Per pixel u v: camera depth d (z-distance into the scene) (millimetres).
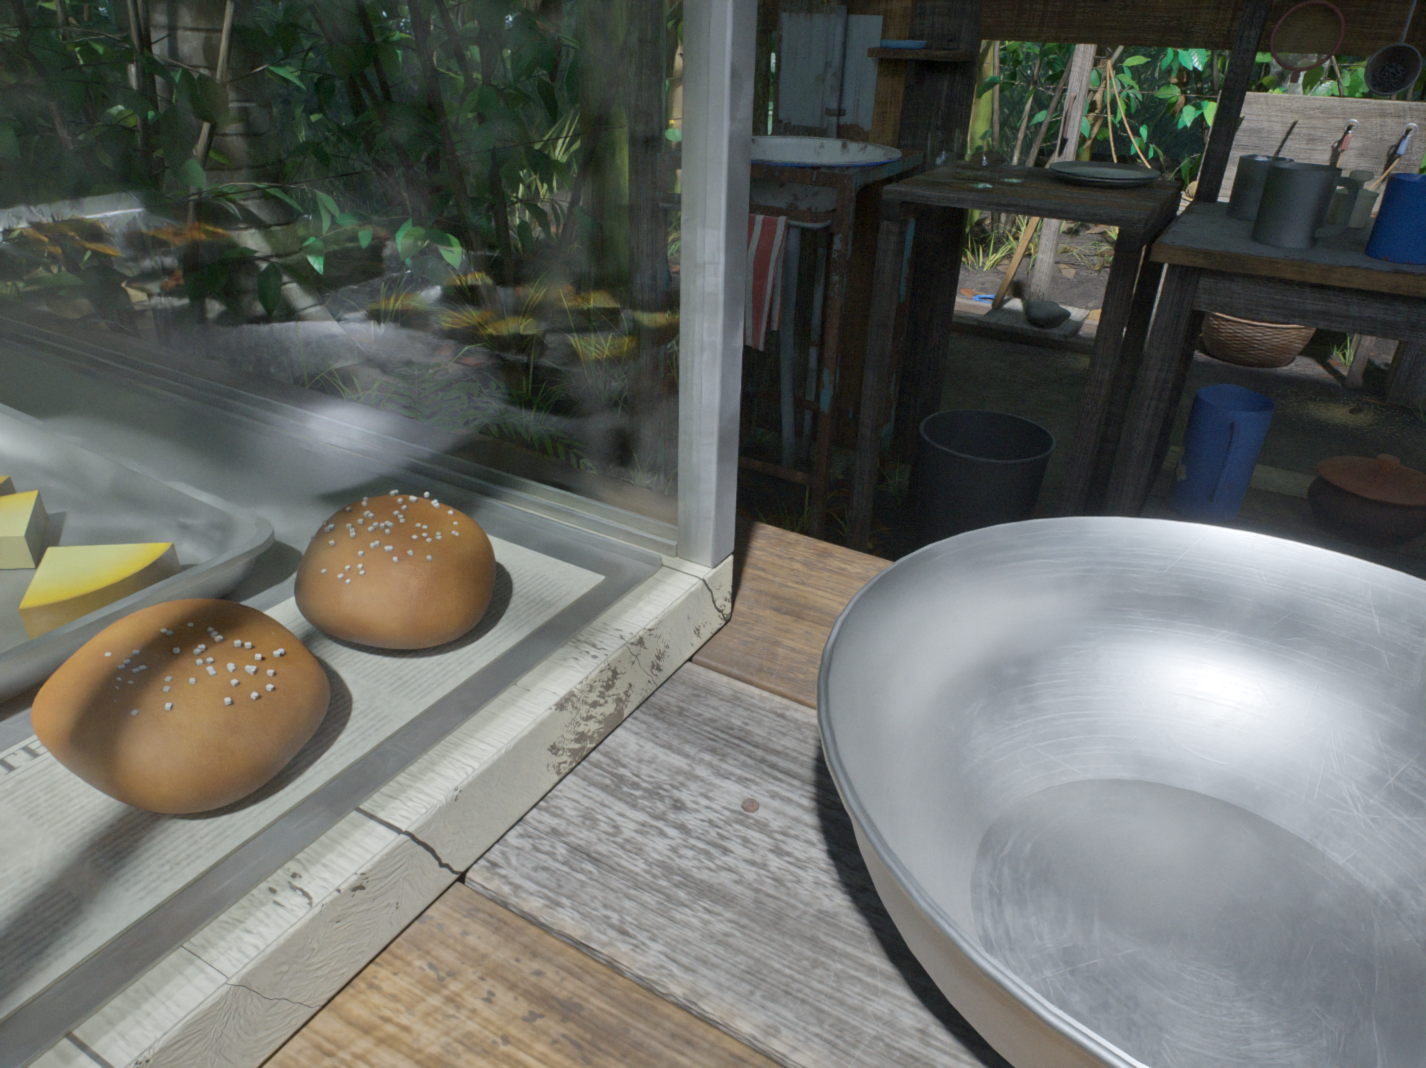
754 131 2418
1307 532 1771
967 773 351
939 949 222
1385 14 1725
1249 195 1703
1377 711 349
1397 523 1659
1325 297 1471
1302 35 1796
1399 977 296
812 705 415
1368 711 350
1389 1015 285
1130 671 381
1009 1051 219
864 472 2044
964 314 4034
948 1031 282
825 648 297
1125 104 4135
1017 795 359
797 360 2621
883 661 336
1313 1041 277
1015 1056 218
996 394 3207
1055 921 311
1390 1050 275
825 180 1890
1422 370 3122
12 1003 237
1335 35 1669
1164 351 1614
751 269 1976
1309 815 347
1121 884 325
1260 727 365
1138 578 381
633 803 358
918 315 2395
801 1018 284
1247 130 3489
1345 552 1699
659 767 376
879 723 330
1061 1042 196
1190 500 1784
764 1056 274
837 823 352
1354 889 326
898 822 312
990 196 1709
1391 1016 285
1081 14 1962
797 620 468
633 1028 280
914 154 2193
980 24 2063
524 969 296
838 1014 286
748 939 308
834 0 2196
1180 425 3006
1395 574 345
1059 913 314
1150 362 1632
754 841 344
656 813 354
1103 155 5402
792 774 374
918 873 301
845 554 525
